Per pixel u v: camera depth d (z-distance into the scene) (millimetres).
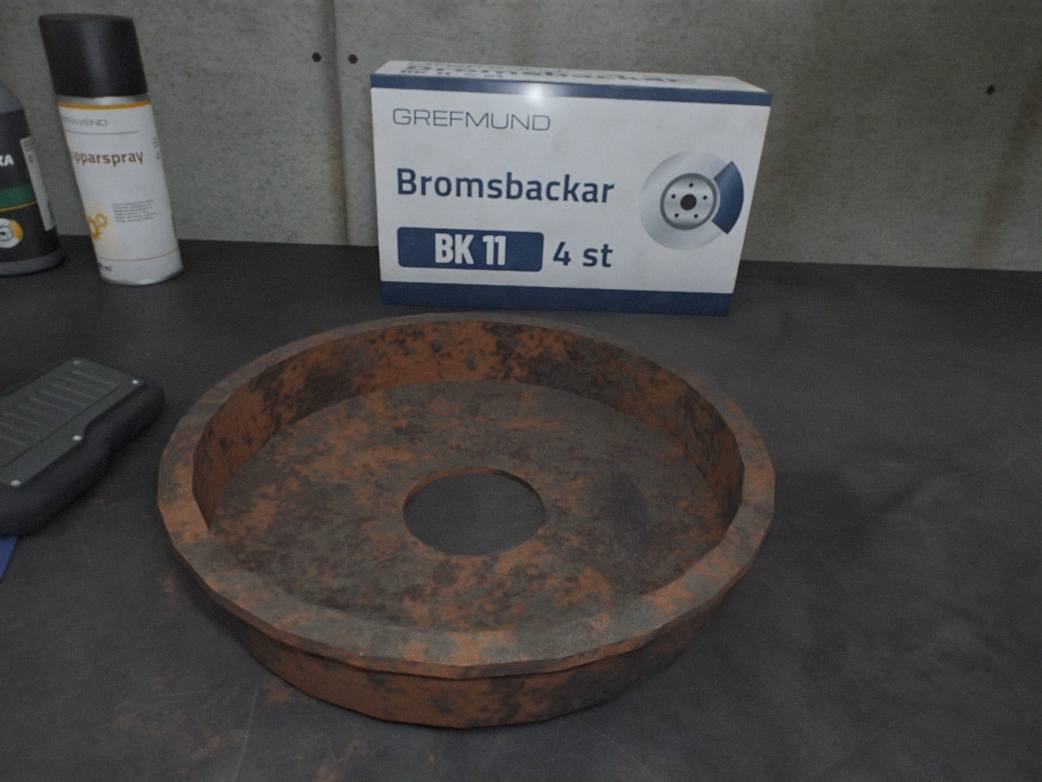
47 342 513
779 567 347
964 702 285
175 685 275
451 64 597
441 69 562
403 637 234
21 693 269
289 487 374
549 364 460
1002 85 669
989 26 644
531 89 520
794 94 669
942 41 650
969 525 382
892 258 750
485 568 331
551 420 443
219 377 481
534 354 460
